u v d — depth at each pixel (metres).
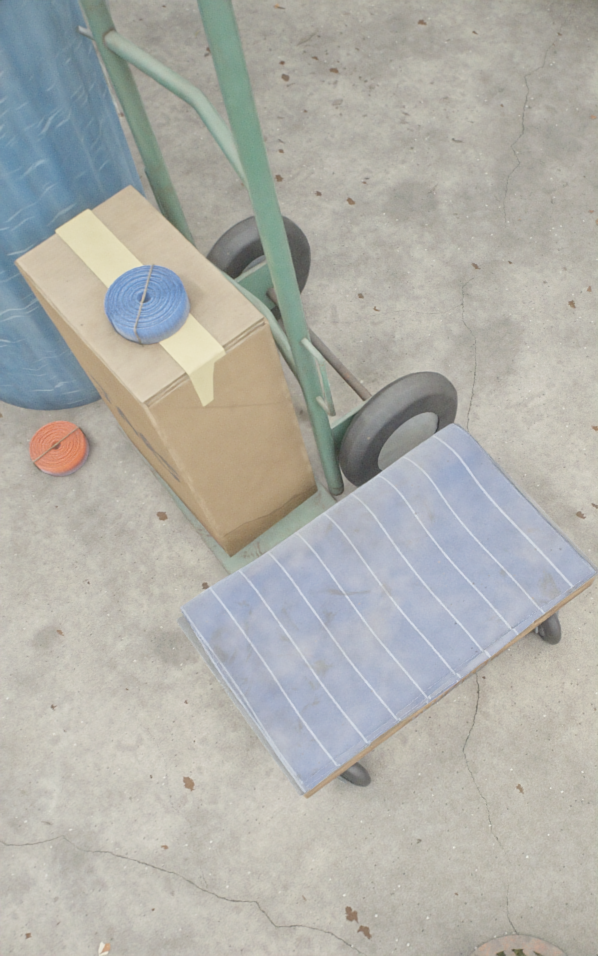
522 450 1.286
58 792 1.164
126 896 1.107
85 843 1.136
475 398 1.326
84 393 1.362
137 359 0.920
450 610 1.037
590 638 1.173
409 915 1.068
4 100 0.926
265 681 1.023
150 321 0.905
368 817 1.115
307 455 1.191
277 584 1.051
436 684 1.008
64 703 1.209
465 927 1.057
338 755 0.984
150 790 1.154
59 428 1.346
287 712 1.007
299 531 1.086
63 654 1.236
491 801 1.108
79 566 1.285
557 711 1.142
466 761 1.129
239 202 1.514
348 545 1.067
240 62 0.649
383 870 1.090
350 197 1.495
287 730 0.999
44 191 1.042
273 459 1.139
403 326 1.387
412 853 1.094
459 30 1.617
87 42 1.045
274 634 1.042
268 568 1.060
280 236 0.810
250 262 1.258
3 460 1.365
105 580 1.272
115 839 1.135
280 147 1.552
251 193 0.761
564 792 1.104
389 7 1.657
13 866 1.134
